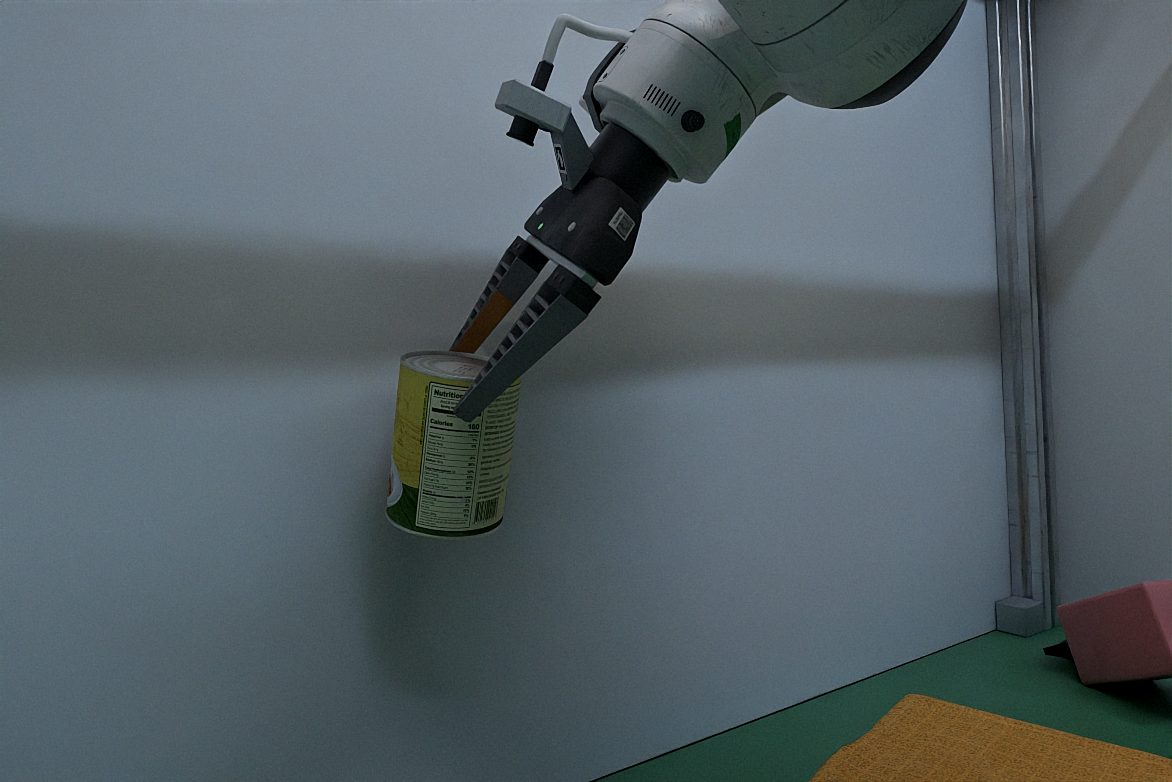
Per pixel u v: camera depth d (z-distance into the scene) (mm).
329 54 492
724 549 668
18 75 403
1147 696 697
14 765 395
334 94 493
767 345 703
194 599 442
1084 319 874
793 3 323
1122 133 835
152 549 431
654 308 632
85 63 419
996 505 907
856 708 698
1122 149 835
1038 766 556
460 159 540
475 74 548
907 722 634
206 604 445
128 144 429
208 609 445
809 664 723
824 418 744
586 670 587
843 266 765
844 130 771
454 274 535
